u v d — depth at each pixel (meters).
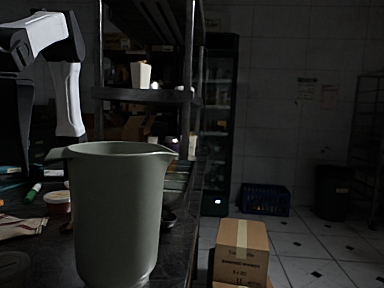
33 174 0.786
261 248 1.257
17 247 0.426
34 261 0.390
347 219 2.977
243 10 3.124
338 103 3.164
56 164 1.037
